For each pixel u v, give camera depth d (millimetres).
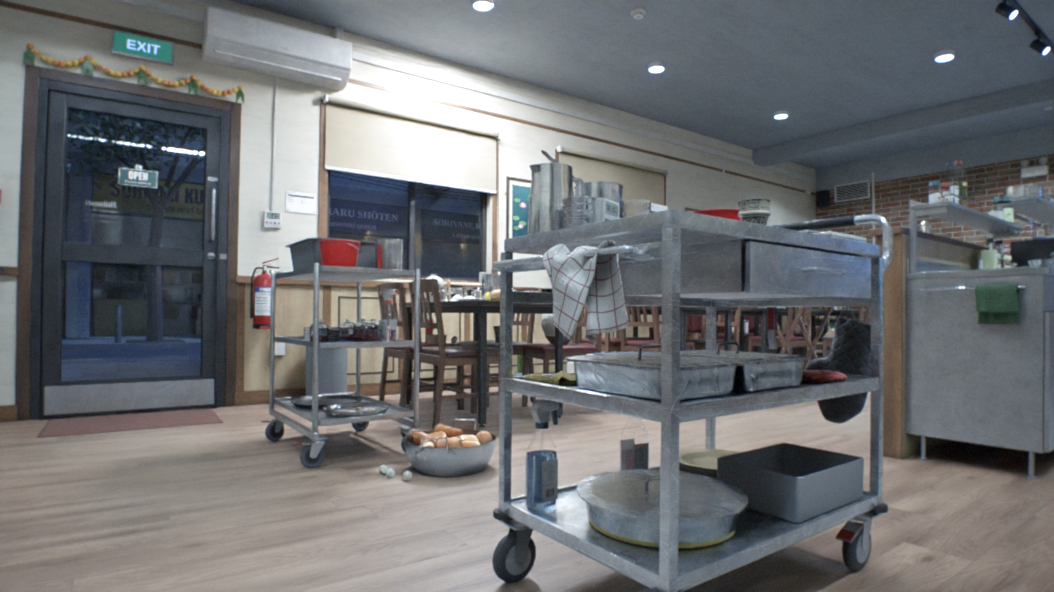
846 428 3453
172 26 3881
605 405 1165
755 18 4308
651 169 6557
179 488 2166
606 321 1105
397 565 1537
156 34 3819
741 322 6540
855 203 8276
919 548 1646
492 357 3573
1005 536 1723
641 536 1204
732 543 1223
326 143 4481
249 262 4171
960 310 2546
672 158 6838
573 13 4285
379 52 4747
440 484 2283
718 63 5110
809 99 5920
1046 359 2293
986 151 6972
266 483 2257
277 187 4285
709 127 6880
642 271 1417
